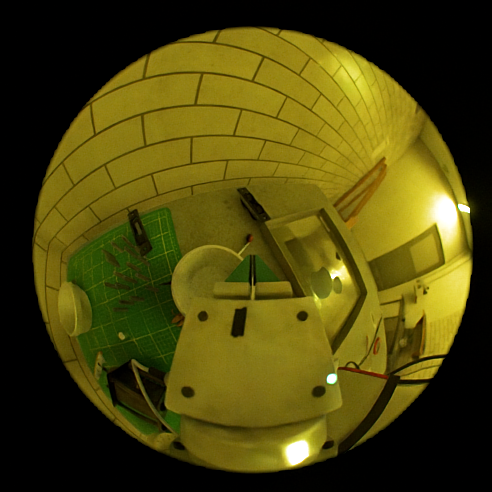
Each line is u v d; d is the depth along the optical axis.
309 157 0.458
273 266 0.310
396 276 1.604
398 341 0.516
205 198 0.327
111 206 0.195
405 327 0.656
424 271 0.850
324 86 0.106
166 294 0.204
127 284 0.175
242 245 0.306
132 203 0.250
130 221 0.189
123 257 0.190
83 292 0.092
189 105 0.121
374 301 0.422
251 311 0.065
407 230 1.182
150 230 0.238
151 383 0.091
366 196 1.206
